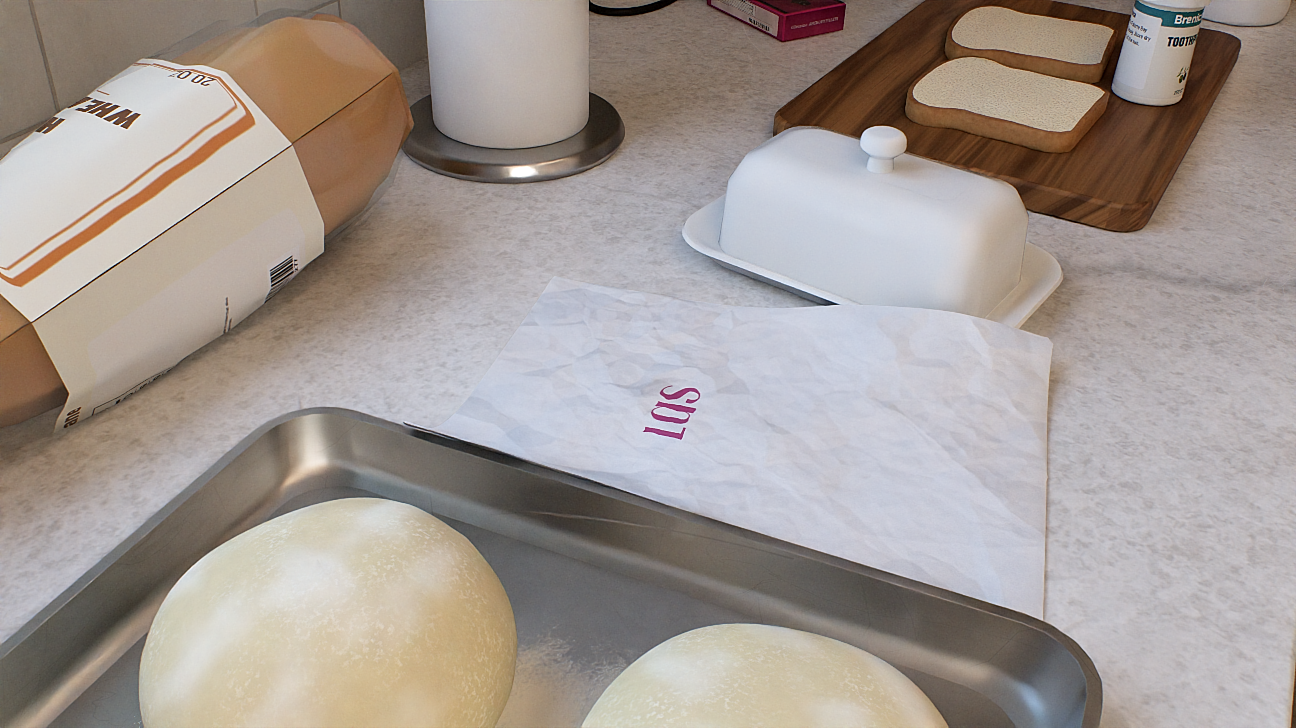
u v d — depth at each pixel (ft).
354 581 1.190
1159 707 1.373
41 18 2.011
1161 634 1.466
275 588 1.186
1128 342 2.005
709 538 1.485
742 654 1.154
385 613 1.172
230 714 1.121
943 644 1.405
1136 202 2.302
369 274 2.122
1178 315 2.080
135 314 1.674
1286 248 2.291
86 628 1.372
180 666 1.156
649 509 1.507
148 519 1.466
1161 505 1.664
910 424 1.794
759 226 2.096
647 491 1.629
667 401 1.827
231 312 1.852
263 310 2.016
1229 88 2.969
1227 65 2.938
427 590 1.209
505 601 1.296
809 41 3.168
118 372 1.696
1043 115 2.531
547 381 1.862
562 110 2.473
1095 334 2.022
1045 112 2.545
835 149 2.122
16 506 1.601
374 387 1.844
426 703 1.157
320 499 1.621
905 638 1.419
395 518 1.290
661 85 2.887
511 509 1.583
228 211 1.784
